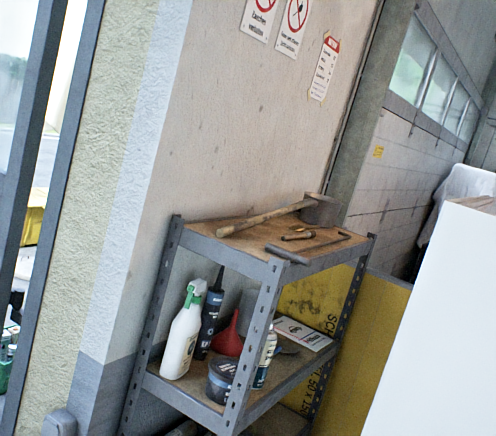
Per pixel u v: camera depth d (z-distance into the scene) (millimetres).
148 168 1209
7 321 3826
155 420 1626
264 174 1706
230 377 1319
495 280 1317
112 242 1270
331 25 1766
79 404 1345
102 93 1266
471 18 3631
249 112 1495
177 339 1350
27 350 1423
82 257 1319
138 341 1397
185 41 1155
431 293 1391
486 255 1325
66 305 1353
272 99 1584
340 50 1889
